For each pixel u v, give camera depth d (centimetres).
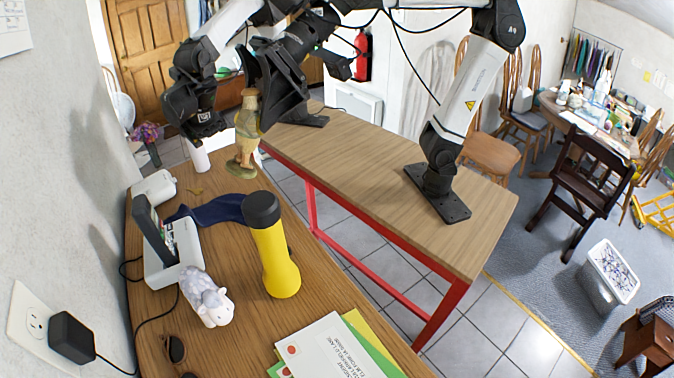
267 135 78.5
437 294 129.5
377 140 74.9
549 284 124.3
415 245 47.9
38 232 19.4
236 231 51.6
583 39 277.6
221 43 44.1
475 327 113.0
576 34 292.0
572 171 117.6
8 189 14.6
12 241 13.7
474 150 153.2
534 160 219.7
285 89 35.4
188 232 45.9
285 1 31.0
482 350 102.9
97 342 23.5
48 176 24.9
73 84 38.7
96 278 31.6
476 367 96.9
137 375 28.8
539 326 106.0
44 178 23.6
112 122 68.2
